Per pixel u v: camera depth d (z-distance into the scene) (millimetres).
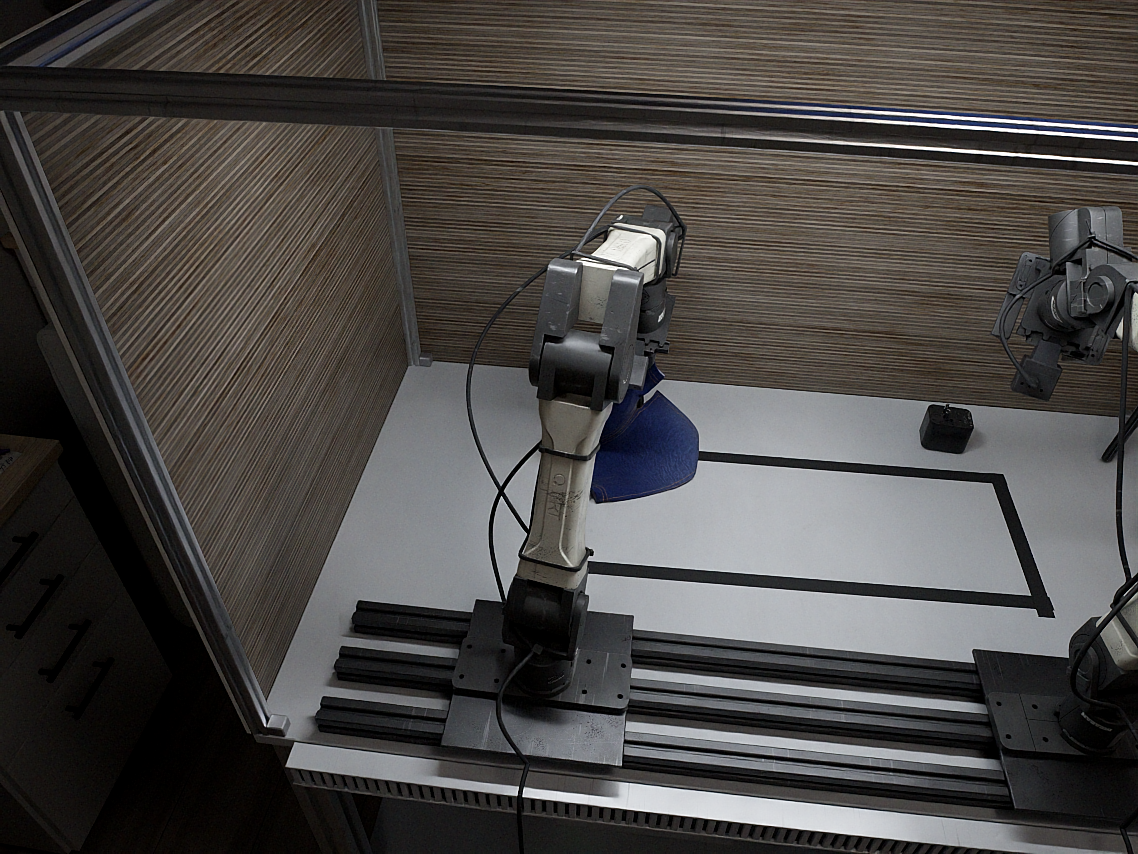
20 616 1403
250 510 907
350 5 1059
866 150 440
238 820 1697
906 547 1173
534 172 1228
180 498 763
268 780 1760
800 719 947
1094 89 1060
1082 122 433
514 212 1274
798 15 1048
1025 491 1256
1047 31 1024
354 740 953
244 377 868
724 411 1387
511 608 893
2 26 1919
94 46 563
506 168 1229
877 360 1371
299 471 1032
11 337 2052
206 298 778
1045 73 1056
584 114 446
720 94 1123
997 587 1122
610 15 1074
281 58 884
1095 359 971
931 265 1250
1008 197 1167
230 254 816
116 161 629
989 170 1146
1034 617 1086
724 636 1062
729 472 1281
